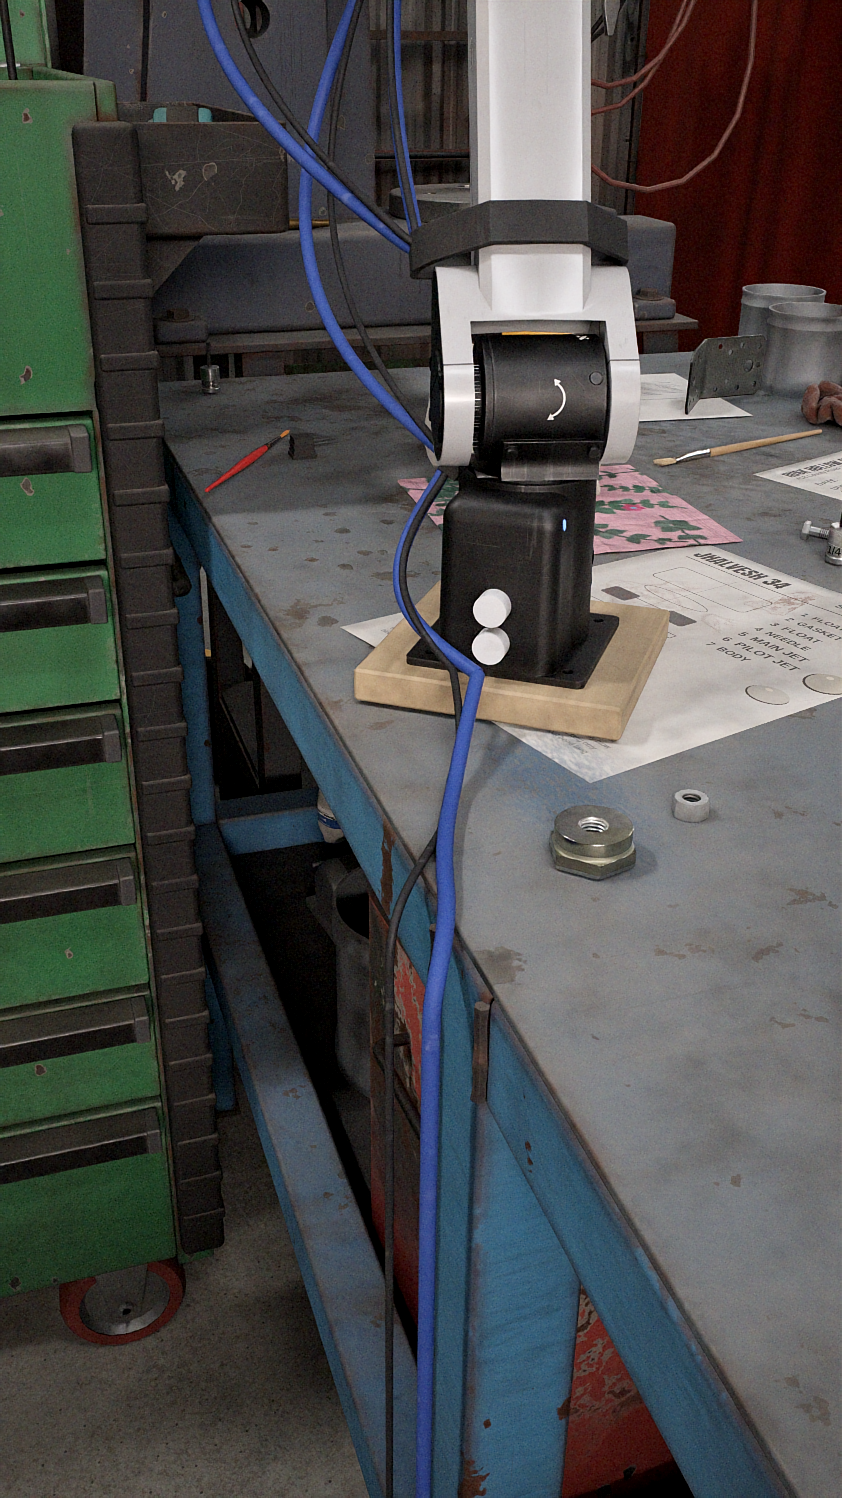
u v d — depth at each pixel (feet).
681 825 1.870
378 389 2.299
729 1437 1.096
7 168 2.678
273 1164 3.494
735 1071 1.421
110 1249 4.029
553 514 2.020
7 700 3.173
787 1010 1.512
